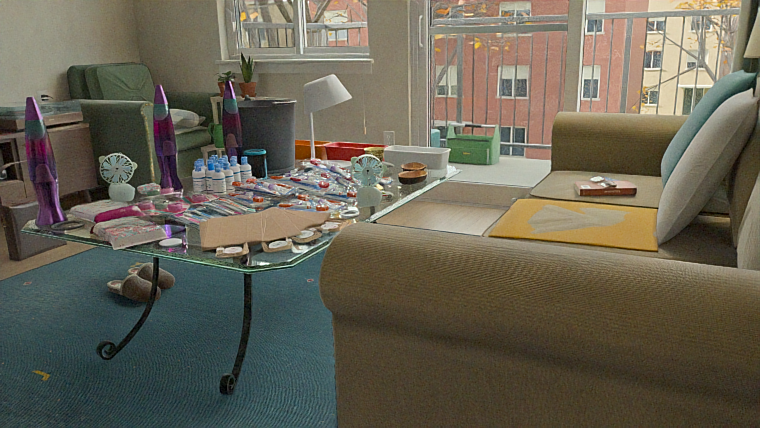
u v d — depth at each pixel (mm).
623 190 2017
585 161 2467
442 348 966
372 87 3655
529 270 875
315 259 2733
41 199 1814
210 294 2380
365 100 3698
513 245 937
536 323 845
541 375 902
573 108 3211
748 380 743
